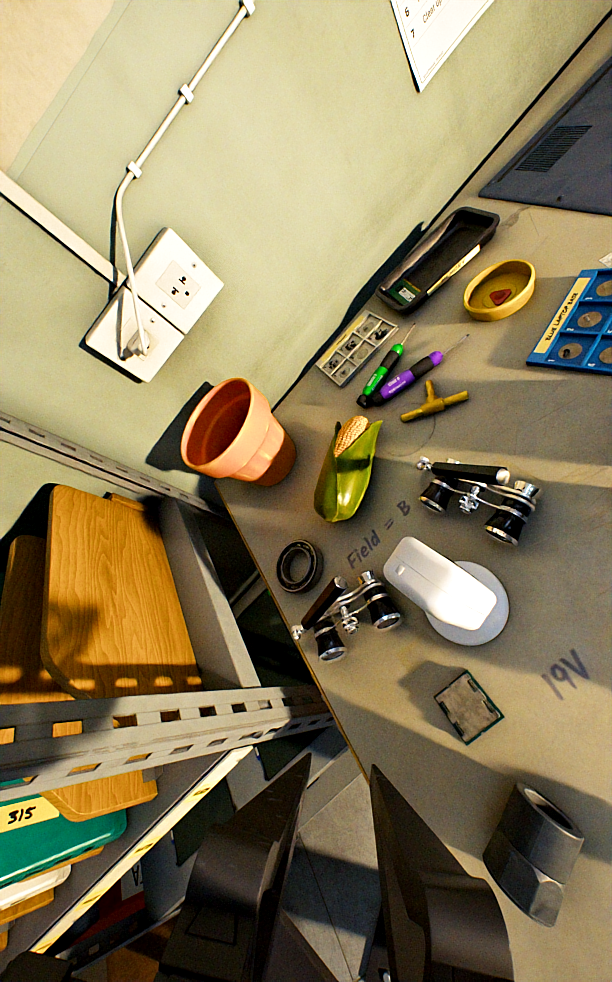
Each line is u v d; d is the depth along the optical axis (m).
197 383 0.543
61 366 0.446
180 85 0.359
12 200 0.343
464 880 0.095
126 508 0.558
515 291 0.420
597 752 0.241
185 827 0.726
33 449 0.472
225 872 0.093
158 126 0.368
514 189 0.487
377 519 0.414
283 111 0.410
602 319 0.350
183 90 0.357
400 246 0.575
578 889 0.224
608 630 0.262
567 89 0.507
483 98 0.507
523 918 0.232
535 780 0.254
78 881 0.389
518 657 0.287
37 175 0.348
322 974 0.342
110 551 0.457
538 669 0.277
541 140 0.493
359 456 0.411
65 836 0.340
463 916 0.087
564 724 0.256
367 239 0.543
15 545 0.483
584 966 0.211
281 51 0.381
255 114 0.399
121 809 0.384
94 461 0.494
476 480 0.289
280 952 0.368
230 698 0.335
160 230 0.417
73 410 0.481
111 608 0.388
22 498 0.515
